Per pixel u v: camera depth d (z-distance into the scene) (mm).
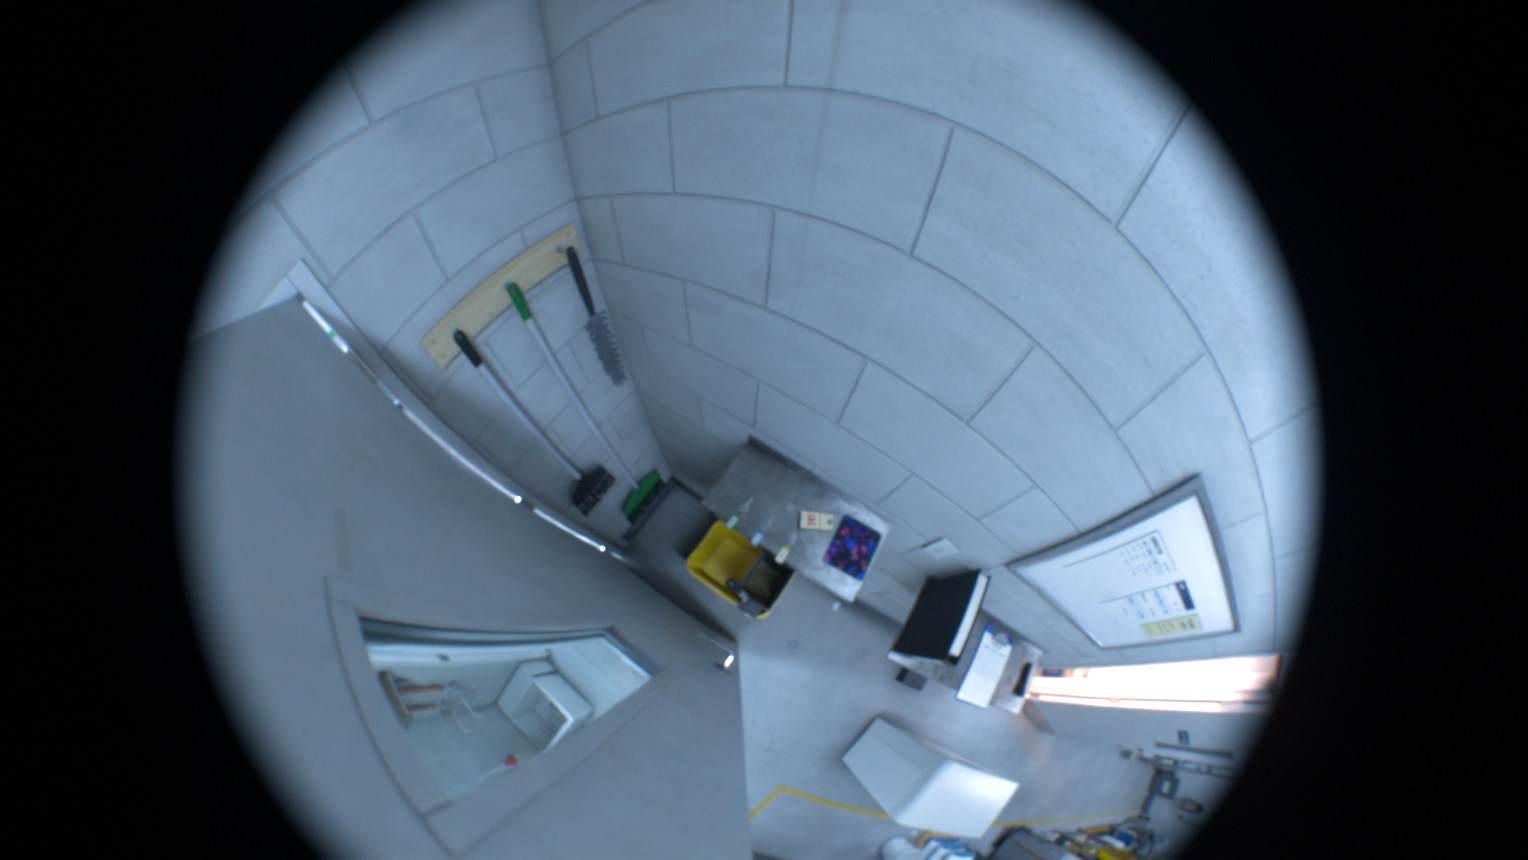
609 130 247
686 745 247
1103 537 263
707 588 1791
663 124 228
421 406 386
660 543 1896
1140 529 182
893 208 233
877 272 324
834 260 347
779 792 1162
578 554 933
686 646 782
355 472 113
